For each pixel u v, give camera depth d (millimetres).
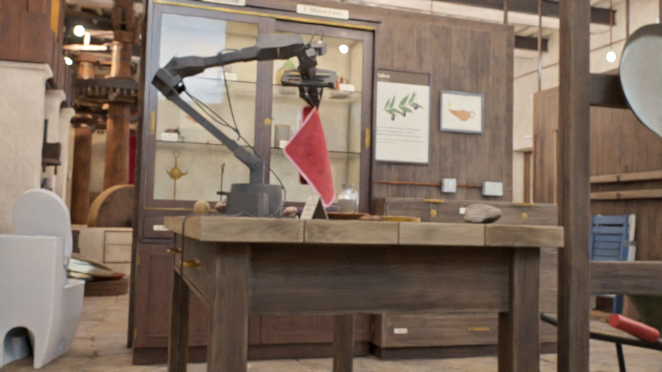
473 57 4430
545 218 3830
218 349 1059
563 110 1334
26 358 3337
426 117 4288
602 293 1323
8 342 3272
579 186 1307
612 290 1330
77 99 9180
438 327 3583
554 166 6412
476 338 3650
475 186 4361
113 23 8773
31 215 3325
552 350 3845
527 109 11488
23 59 5168
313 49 1607
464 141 4376
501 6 8889
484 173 4410
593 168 5867
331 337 3518
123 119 9245
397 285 1181
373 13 4219
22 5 5694
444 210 3632
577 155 1309
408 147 4237
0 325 3134
